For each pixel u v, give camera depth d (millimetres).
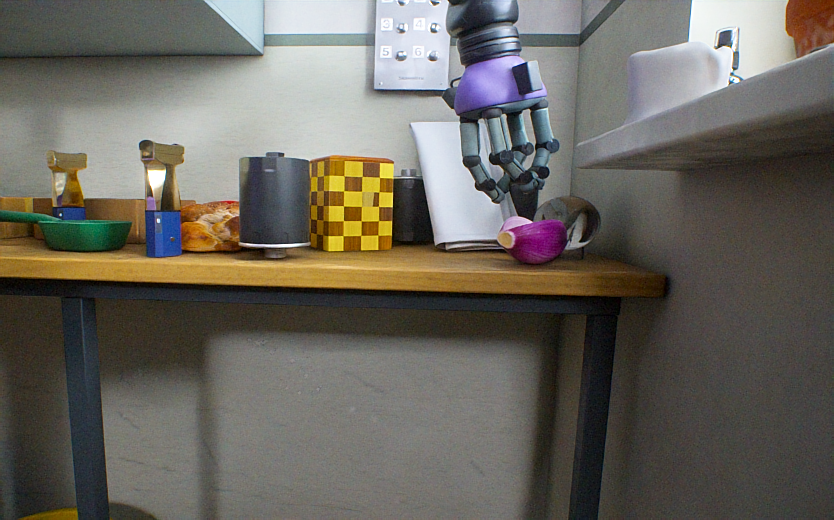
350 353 872
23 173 866
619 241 599
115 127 846
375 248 652
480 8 429
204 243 566
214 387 896
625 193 585
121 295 535
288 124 828
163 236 524
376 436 889
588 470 526
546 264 536
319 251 626
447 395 871
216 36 721
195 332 884
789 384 312
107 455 927
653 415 493
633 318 551
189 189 852
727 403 375
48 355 908
